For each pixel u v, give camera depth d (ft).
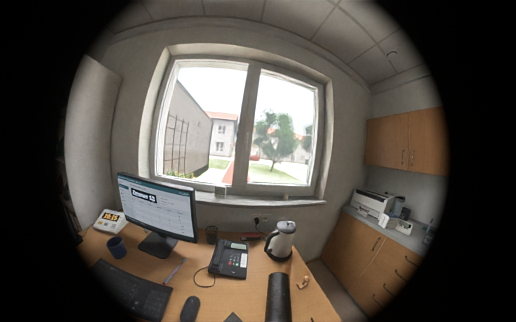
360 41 1.317
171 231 1.245
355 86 2.505
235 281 0.995
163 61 1.642
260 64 2.235
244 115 2.396
